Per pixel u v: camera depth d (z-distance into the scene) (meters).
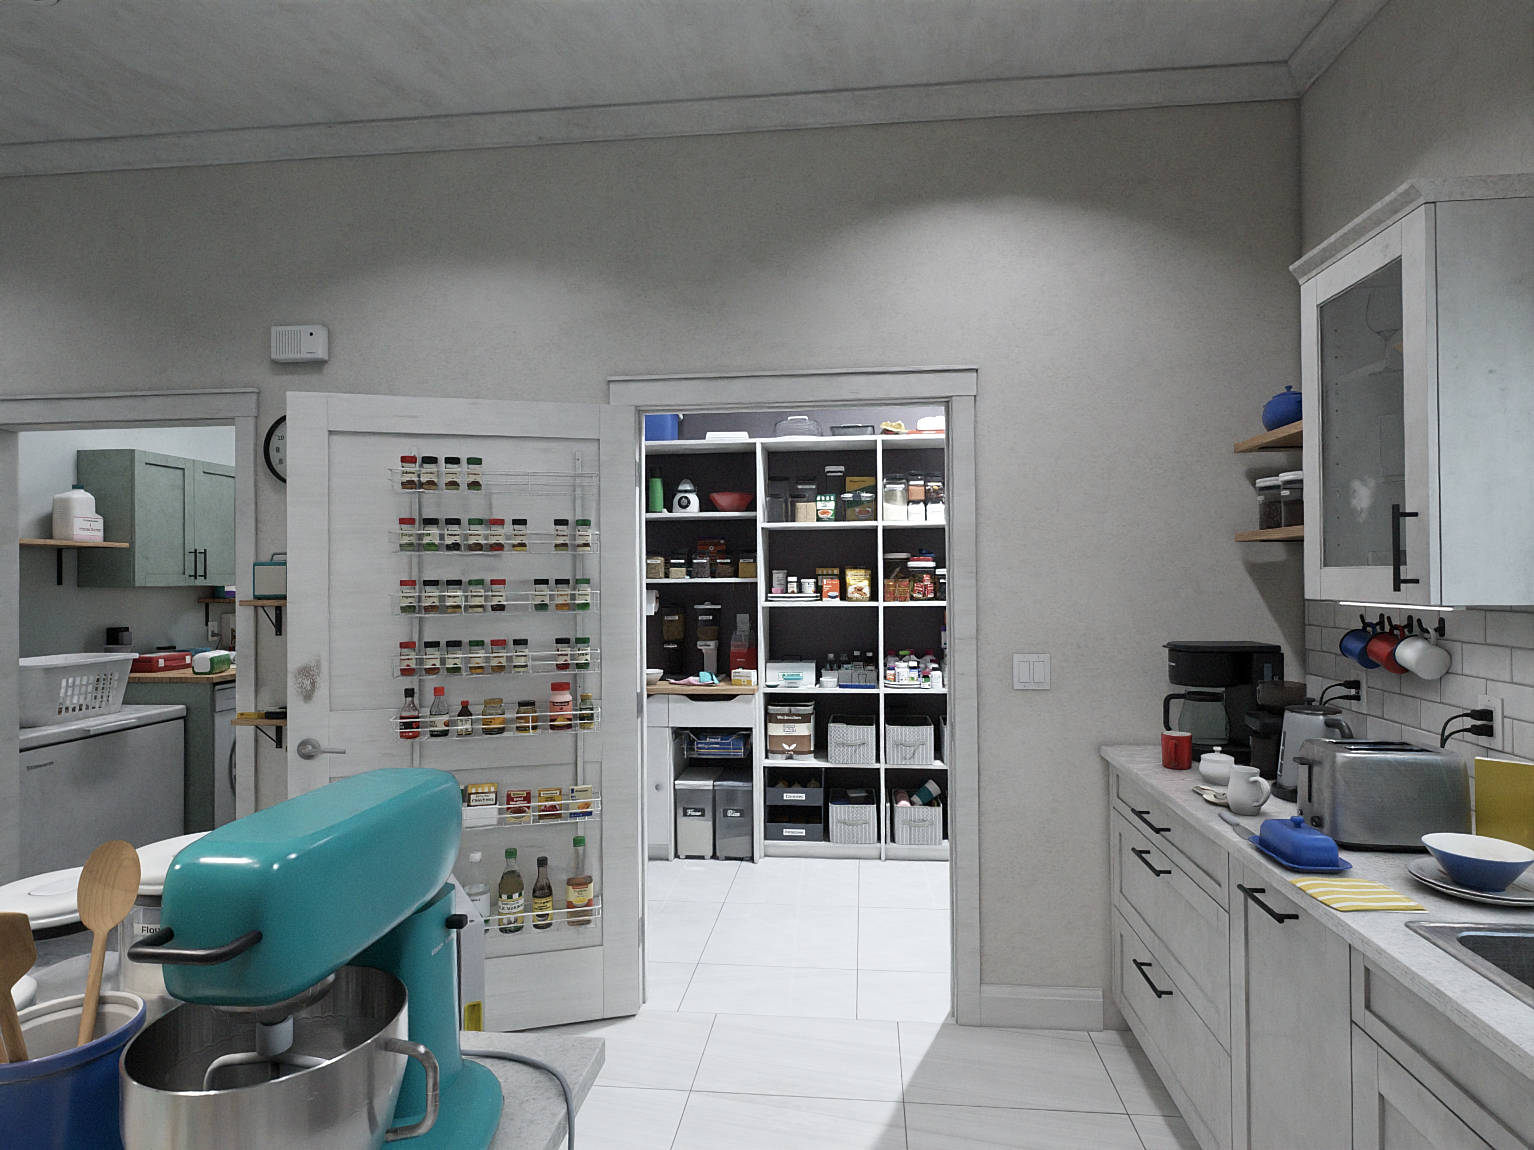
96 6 2.334
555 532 2.669
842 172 2.827
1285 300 2.685
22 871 3.400
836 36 2.490
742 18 2.406
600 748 2.802
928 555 4.406
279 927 0.629
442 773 0.885
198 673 4.289
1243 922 1.761
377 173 2.991
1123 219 2.736
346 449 2.630
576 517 2.781
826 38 2.499
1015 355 2.767
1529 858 1.419
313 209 3.014
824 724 4.736
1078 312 2.748
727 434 4.657
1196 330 2.711
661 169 2.889
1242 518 2.693
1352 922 1.329
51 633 4.173
